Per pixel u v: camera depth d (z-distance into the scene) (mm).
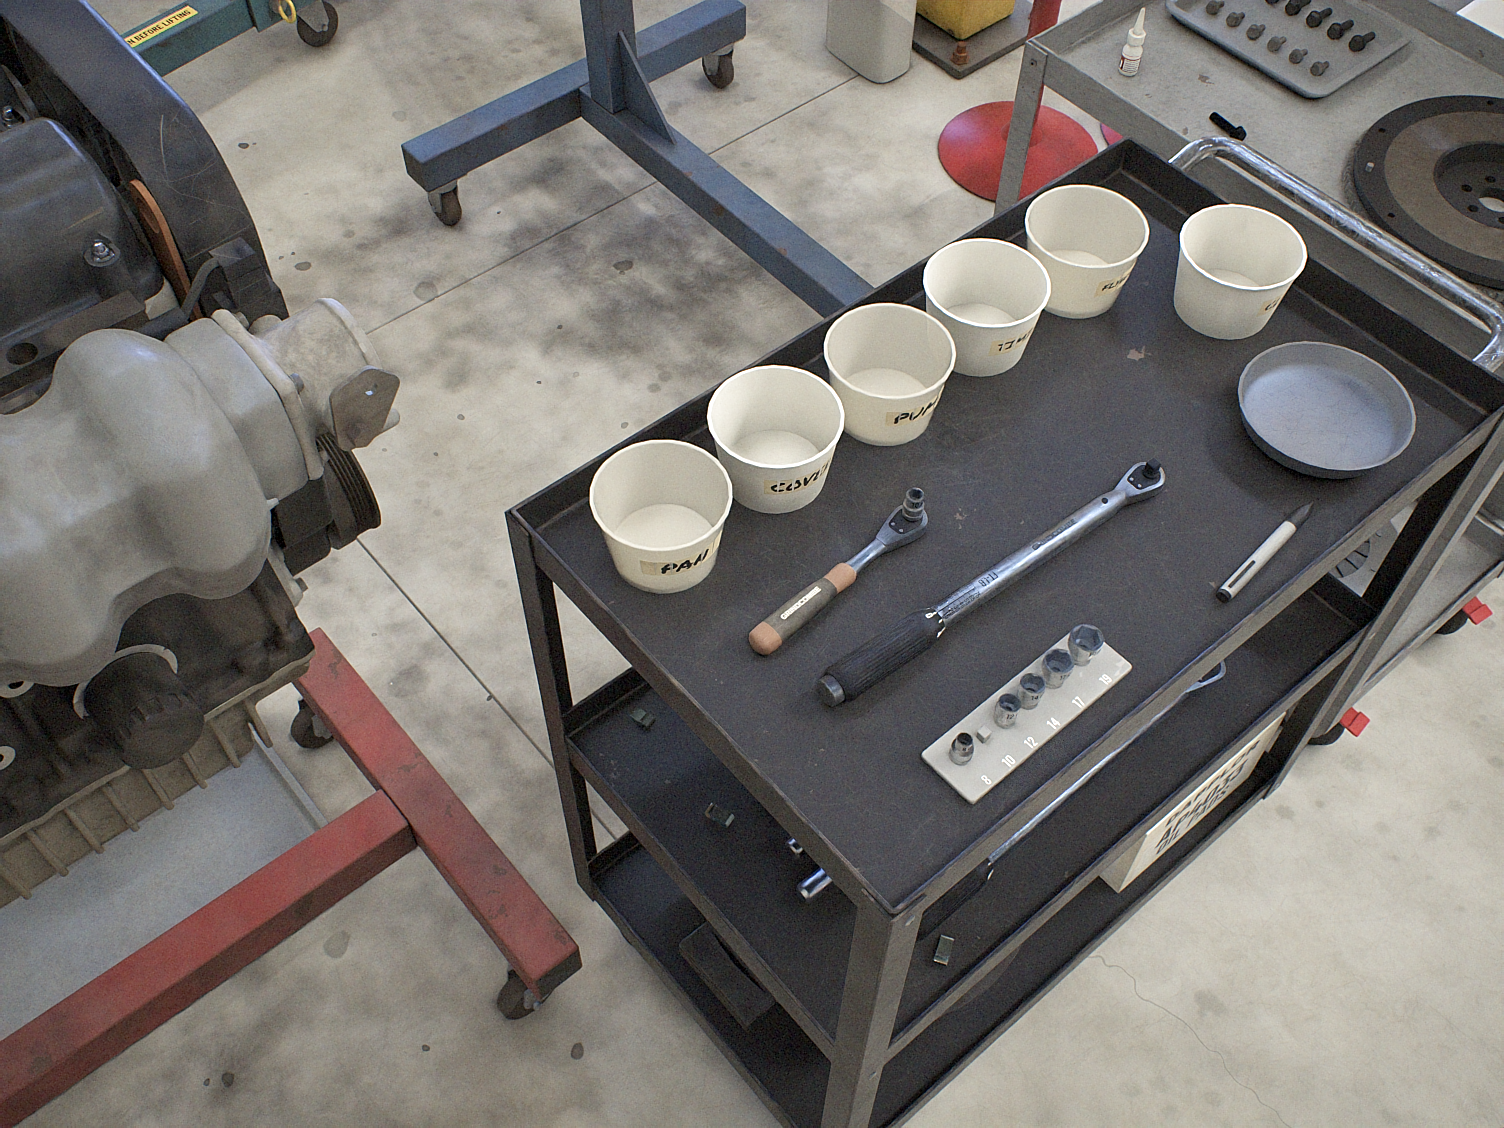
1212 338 1408
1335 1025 1862
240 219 960
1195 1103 1802
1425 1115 1800
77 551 824
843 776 1130
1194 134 1679
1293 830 2017
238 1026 1837
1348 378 1362
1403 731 2110
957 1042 1706
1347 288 1403
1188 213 1507
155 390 828
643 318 2563
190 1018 1842
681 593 1226
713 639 1200
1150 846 1750
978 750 1138
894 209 2738
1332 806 2039
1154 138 1645
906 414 1282
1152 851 1784
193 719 1145
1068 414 1349
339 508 1321
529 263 2638
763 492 1247
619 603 1219
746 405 1295
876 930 1056
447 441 2394
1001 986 1745
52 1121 1769
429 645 2166
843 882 1066
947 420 1342
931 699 1171
